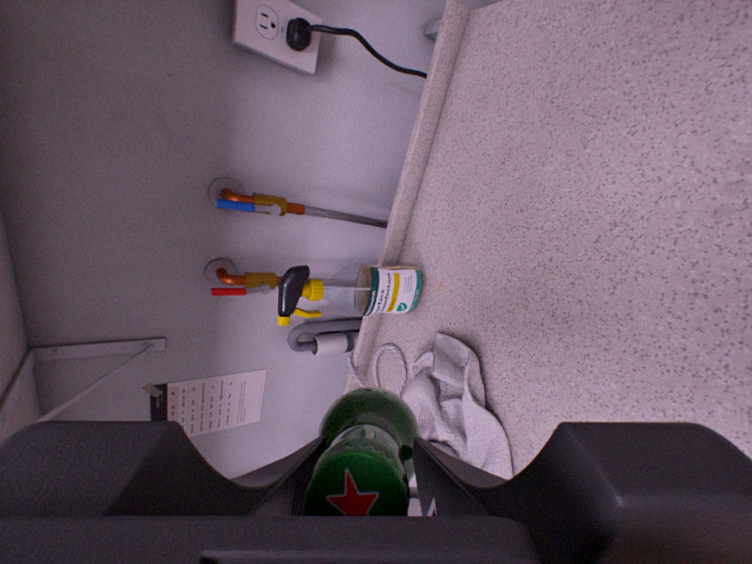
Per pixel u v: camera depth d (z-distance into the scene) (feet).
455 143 1.683
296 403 2.701
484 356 1.547
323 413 2.941
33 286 1.471
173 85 1.413
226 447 2.515
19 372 1.418
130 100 1.363
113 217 1.510
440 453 0.351
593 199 1.153
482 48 1.538
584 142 1.176
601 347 1.138
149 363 1.906
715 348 0.905
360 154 2.007
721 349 0.895
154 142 1.466
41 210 1.373
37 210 1.366
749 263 0.851
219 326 2.032
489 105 1.509
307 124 1.769
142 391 1.961
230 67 1.487
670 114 0.978
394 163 2.161
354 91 1.820
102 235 1.519
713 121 0.903
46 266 1.464
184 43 1.371
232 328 2.085
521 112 1.377
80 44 1.224
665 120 0.988
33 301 1.495
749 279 0.851
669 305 0.985
